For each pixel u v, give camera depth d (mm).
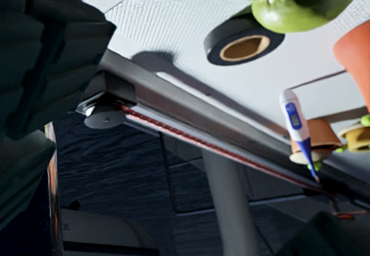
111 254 1744
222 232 1165
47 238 184
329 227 60
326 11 296
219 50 401
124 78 514
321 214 62
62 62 53
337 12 301
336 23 400
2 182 60
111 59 493
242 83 506
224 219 1161
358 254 53
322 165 951
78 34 52
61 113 65
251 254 1106
